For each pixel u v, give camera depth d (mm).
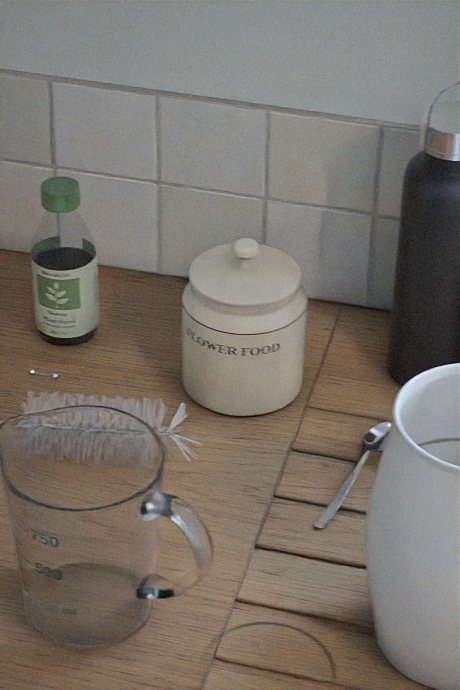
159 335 1453
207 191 1465
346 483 1279
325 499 1276
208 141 1434
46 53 1438
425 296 1329
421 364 1368
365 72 1369
